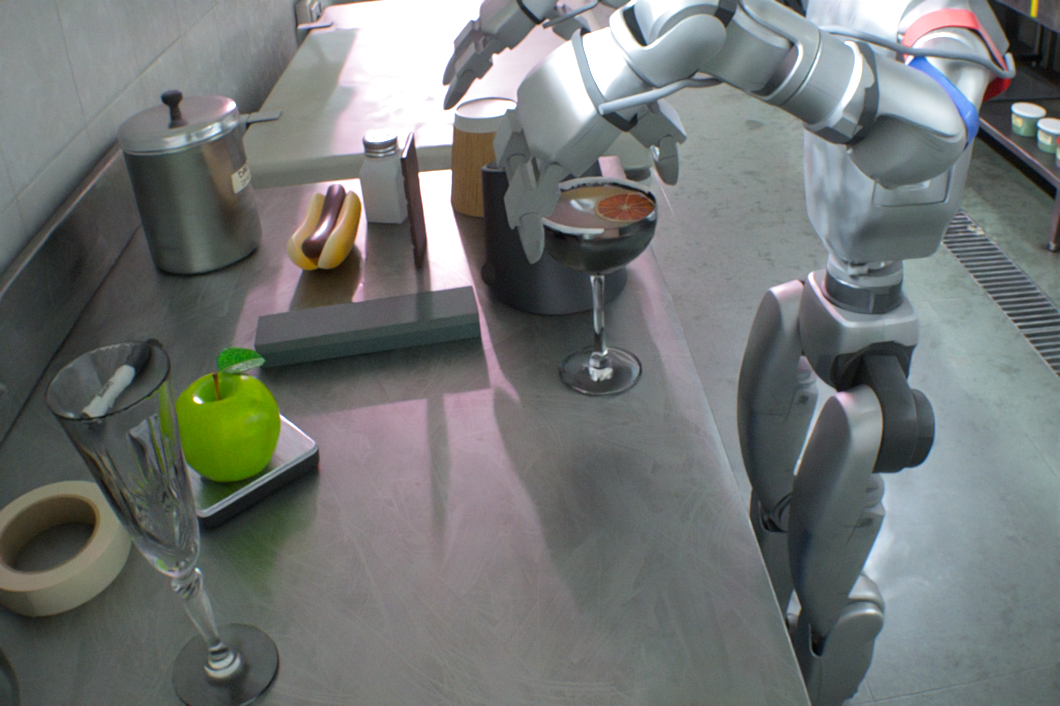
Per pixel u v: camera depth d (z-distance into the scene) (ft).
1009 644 4.738
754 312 7.943
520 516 2.034
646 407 2.335
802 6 3.252
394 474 2.183
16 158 2.718
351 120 4.401
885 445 3.028
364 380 2.526
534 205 1.964
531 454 2.213
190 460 2.003
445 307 2.663
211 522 2.034
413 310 2.662
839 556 3.327
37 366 2.627
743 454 4.164
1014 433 6.279
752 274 8.503
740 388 4.018
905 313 3.177
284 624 1.804
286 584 1.899
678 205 9.865
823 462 3.160
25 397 2.535
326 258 2.964
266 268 3.142
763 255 8.798
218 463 1.989
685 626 1.736
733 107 12.424
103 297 3.060
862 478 3.083
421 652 1.729
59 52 3.037
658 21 1.706
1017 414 6.456
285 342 2.576
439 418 2.358
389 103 4.577
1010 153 10.644
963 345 7.272
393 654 1.728
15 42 2.708
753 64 1.789
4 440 2.387
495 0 3.062
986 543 5.421
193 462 2.002
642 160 4.060
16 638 1.775
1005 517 5.589
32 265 2.639
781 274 8.466
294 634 1.781
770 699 1.571
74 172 3.149
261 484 2.107
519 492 2.101
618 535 1.961
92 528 2.071
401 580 1.893
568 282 2.720
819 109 1.842
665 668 1.655
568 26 3.099
